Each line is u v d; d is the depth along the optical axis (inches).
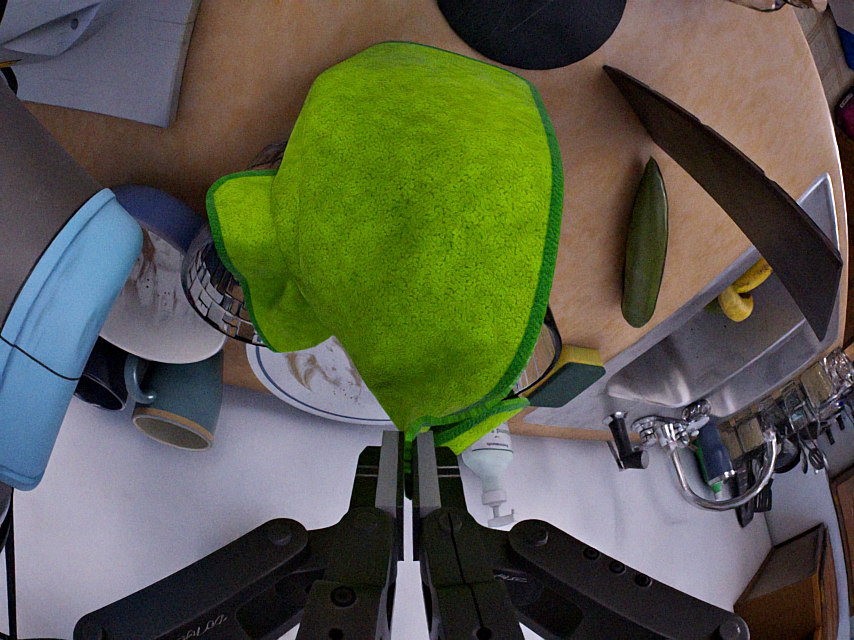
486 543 2.77
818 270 2.78
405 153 4.18
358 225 4.31
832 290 2.57
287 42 5.73
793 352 26.26
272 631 2.08
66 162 1.97
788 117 6.62
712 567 26.00
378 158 4.23
